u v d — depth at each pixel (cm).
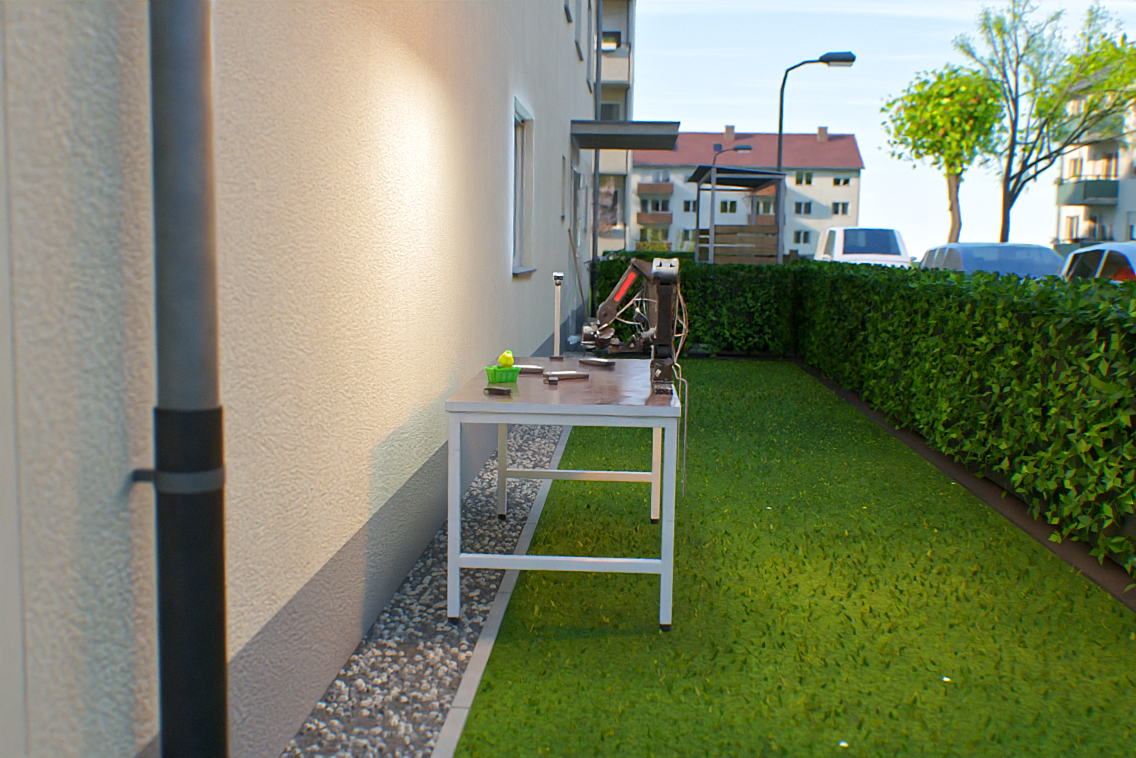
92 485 171.9
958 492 581.3
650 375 438.5
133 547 186.6
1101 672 333.2
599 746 278.0
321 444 297.9
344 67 311.8
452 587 363.8
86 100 167.1
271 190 252.3
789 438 738.4
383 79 359.3
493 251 645.0
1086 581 420.2
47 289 157.4
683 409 861.5
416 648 343.5
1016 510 535.6
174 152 176.2
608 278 1262.9
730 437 735.9
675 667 331.3
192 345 179.8
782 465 645.4
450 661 331.3
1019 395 547.3
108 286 175.5
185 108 175.7
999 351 569.8
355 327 331.1
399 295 391.6
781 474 614.5
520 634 356.9
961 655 345.6
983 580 425.4
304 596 285.7
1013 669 331.7
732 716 297.3
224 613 188.9
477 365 590.6
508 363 405.3
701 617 376.6
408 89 398.3
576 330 1577.9
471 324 565.4
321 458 298.3
